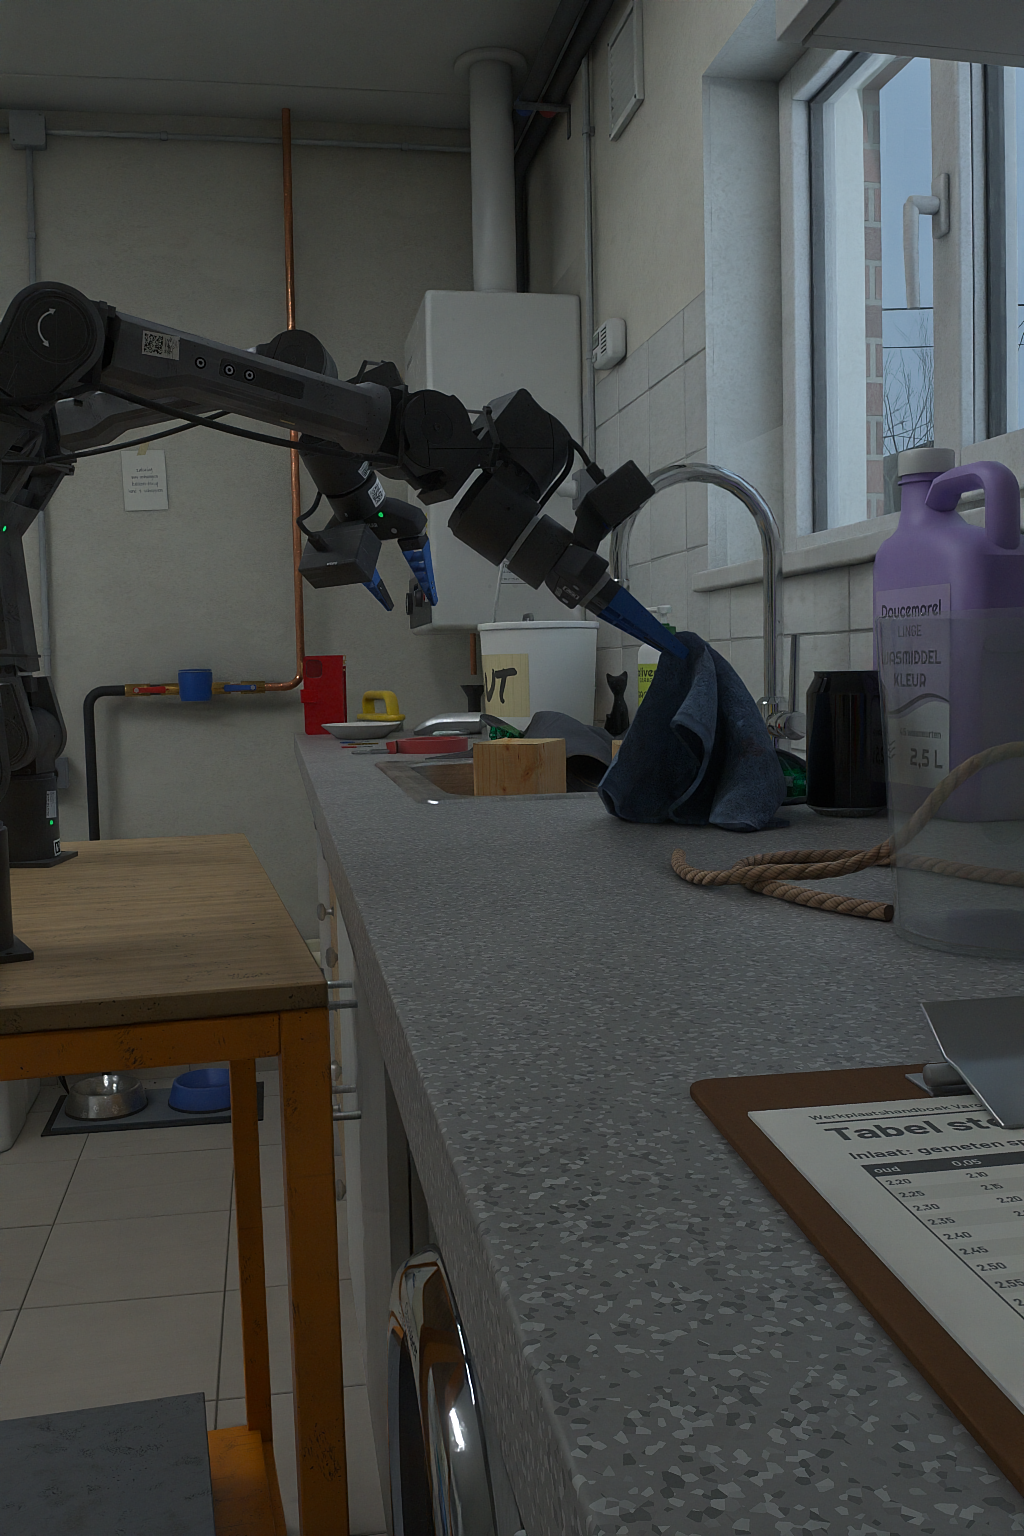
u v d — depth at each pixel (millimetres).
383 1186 1126
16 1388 1823
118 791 3190
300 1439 761
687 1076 388
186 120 3092
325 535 1203
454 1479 645
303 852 3286
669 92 2095
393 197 3198
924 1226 270
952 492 1022
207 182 3113
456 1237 323
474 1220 291
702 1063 400
